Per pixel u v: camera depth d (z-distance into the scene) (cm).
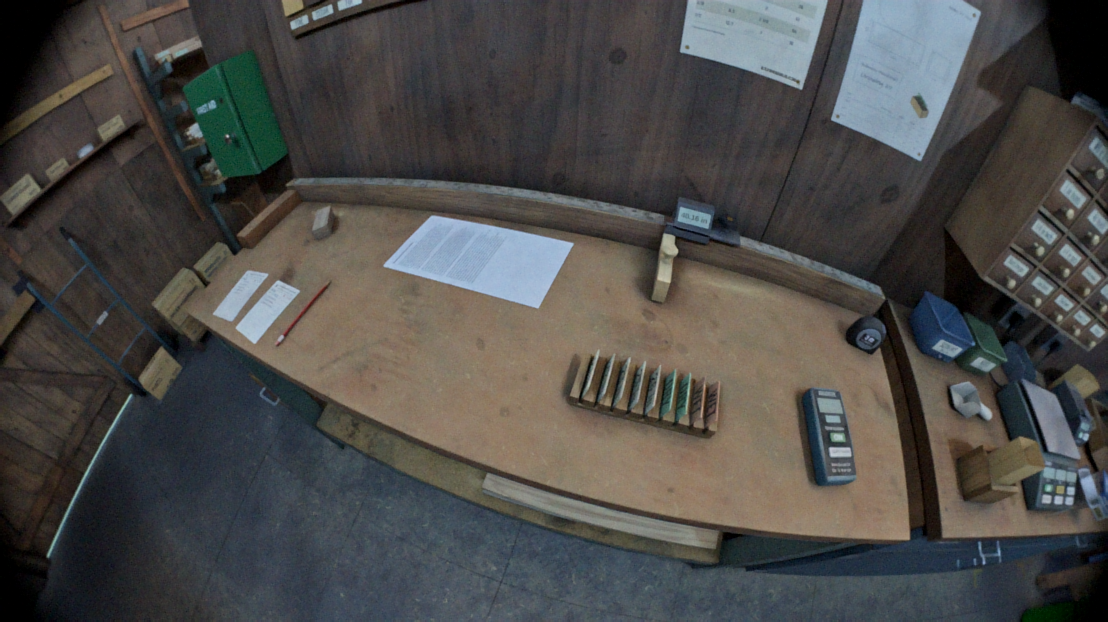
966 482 30.9
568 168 66.6
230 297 60.2
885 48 26.6
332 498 114.2
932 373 46.6
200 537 89.9
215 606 73.2
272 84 60.1
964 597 65.3
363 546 103.6
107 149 75.2
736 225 57.1
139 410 122.0
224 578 82.2
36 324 55.4
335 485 117.0
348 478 119.5
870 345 50.4
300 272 64.3
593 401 44.8
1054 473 22.1
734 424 45.1
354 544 103.6
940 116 28.5
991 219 28.3
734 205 60.9
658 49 43.1
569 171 67.1
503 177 72.4
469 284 60.8
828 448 38.7
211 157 143.8
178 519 91.5
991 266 29.1
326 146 75.3
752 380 49.4
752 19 33.6
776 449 42.4
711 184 59.4
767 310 58.3
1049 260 20.8
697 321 56.4
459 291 59.9
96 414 97.1
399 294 59.6
